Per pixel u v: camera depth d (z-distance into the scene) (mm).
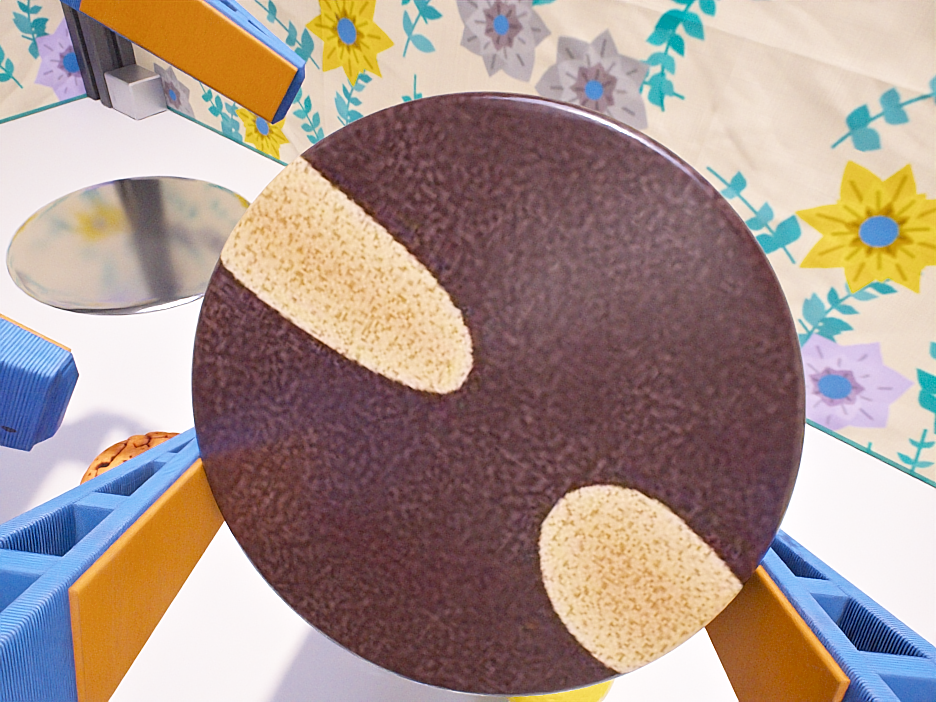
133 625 77
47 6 573
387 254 81
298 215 82
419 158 78
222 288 86
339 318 84
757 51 322
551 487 82
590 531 82
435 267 80
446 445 84
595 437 80
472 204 78
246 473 91
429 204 79
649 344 76
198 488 93
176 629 285
